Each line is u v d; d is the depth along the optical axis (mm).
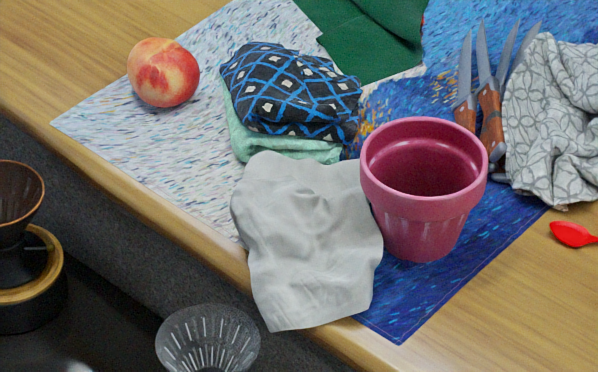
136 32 2083
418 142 1780
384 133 1755
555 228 1801
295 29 2090
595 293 1738
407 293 1734
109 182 1876
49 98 1979
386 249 1776
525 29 2095
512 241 1796
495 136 1856
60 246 2069
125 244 2029
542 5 2135
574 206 1842
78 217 2079
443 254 1768
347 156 1902
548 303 1726
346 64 2031
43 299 2023
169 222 1824
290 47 2061
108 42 2066
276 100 1857
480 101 1935
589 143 1902
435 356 1667
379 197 1690
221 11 2118
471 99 1933
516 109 1919
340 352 1695
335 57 2036
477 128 1943
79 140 1919
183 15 2112
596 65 1984
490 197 1851
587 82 1907
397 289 1738
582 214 1832
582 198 1816
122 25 2094
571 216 1829
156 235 1959
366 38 2062
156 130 1933
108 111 1960
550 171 1856
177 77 1912
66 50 2053
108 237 2051
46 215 2142
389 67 2030
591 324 1704
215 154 1902
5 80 2005
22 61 2035
